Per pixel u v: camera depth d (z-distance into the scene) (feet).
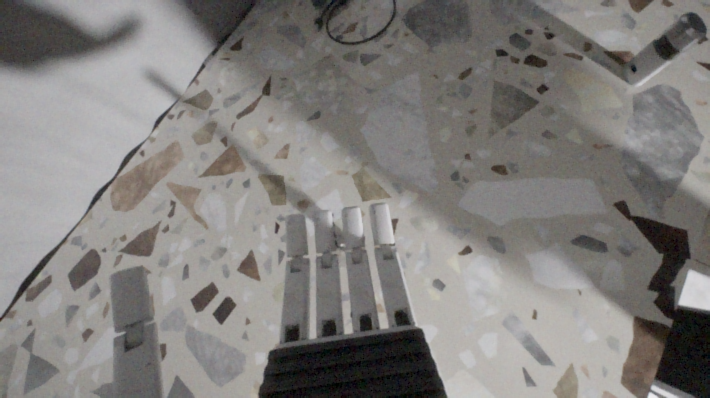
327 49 1.378
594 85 1.031
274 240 1.098
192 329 1.049
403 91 1.201
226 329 1.022
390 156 1.112
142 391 0.314
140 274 0.404
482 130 1.066
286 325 0.425
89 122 1.214
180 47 1.400
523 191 0.961
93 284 1.212
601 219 0.883
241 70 1.459
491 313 0.862
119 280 0.387
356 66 1.303
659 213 0.855
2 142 1.009
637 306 0.792
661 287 0.795
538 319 0.831
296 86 1.341
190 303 1.086
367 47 1.327
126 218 1.294
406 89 1.201
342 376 0.310
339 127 1.210
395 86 1.219
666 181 0.879
